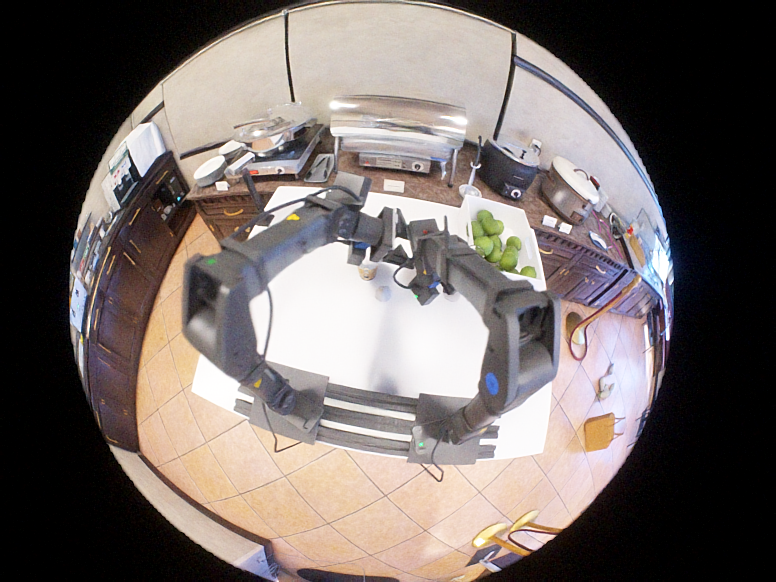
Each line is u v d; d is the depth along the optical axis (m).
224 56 0.566
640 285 1.018
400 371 0.645
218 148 1.451
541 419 0.558
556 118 0.824
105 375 0.761
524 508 0.925
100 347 0.763
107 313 0.924
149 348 1.465
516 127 1.061
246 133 0.876
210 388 0.600
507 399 0.211
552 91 0.620
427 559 0.784
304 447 1.262
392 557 0.829
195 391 0.590
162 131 1.047
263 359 0.308
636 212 0.939
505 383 0.213
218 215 1.314
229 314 0.202
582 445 1.092
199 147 1.375
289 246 0.287
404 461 1.233
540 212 1.057
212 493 0.985
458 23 0.393
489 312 0.250
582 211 0.914
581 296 1.515
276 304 0.728
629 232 0.941
